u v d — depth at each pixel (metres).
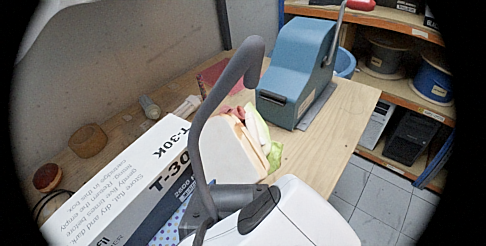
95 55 0.569
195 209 0.174
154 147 0.362
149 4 0.628
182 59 0.816
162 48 0.731
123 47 0.624
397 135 1.090
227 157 0.256
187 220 0.158
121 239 0.289
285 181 0.108
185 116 0.584
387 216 1.045
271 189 0.111
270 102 0.491
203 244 0.104
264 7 1.072
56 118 0.546
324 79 0.569
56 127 0.554
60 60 0.500
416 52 1.119
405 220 0.998
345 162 0.422
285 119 0.492
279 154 0.254
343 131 0.487
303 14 1.063
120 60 0.633
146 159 0.343
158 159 0.340
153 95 0.733
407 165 1.142
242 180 0.237
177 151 0.348
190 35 0.799
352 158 1.381
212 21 0.852
